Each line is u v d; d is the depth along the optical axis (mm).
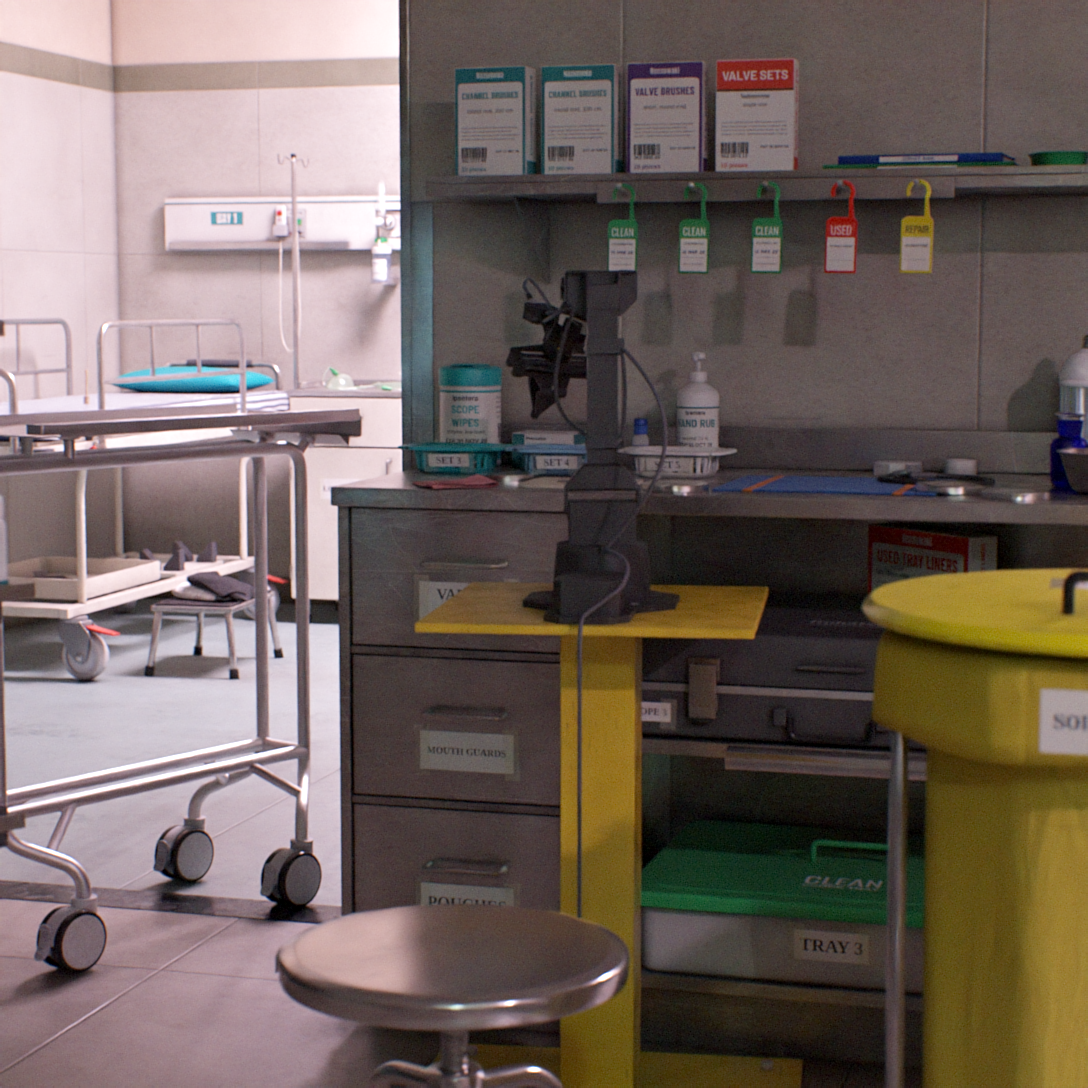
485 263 3911
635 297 3031
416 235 3939
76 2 8177
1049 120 3624
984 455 3692
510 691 3431
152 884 4411
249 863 4574
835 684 3280
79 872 3845
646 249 3830
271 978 3800
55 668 6996
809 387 3776
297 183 8295
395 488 3417
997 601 1893
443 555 3439
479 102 3710
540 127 3859
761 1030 3415
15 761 5588
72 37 8156
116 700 6436
